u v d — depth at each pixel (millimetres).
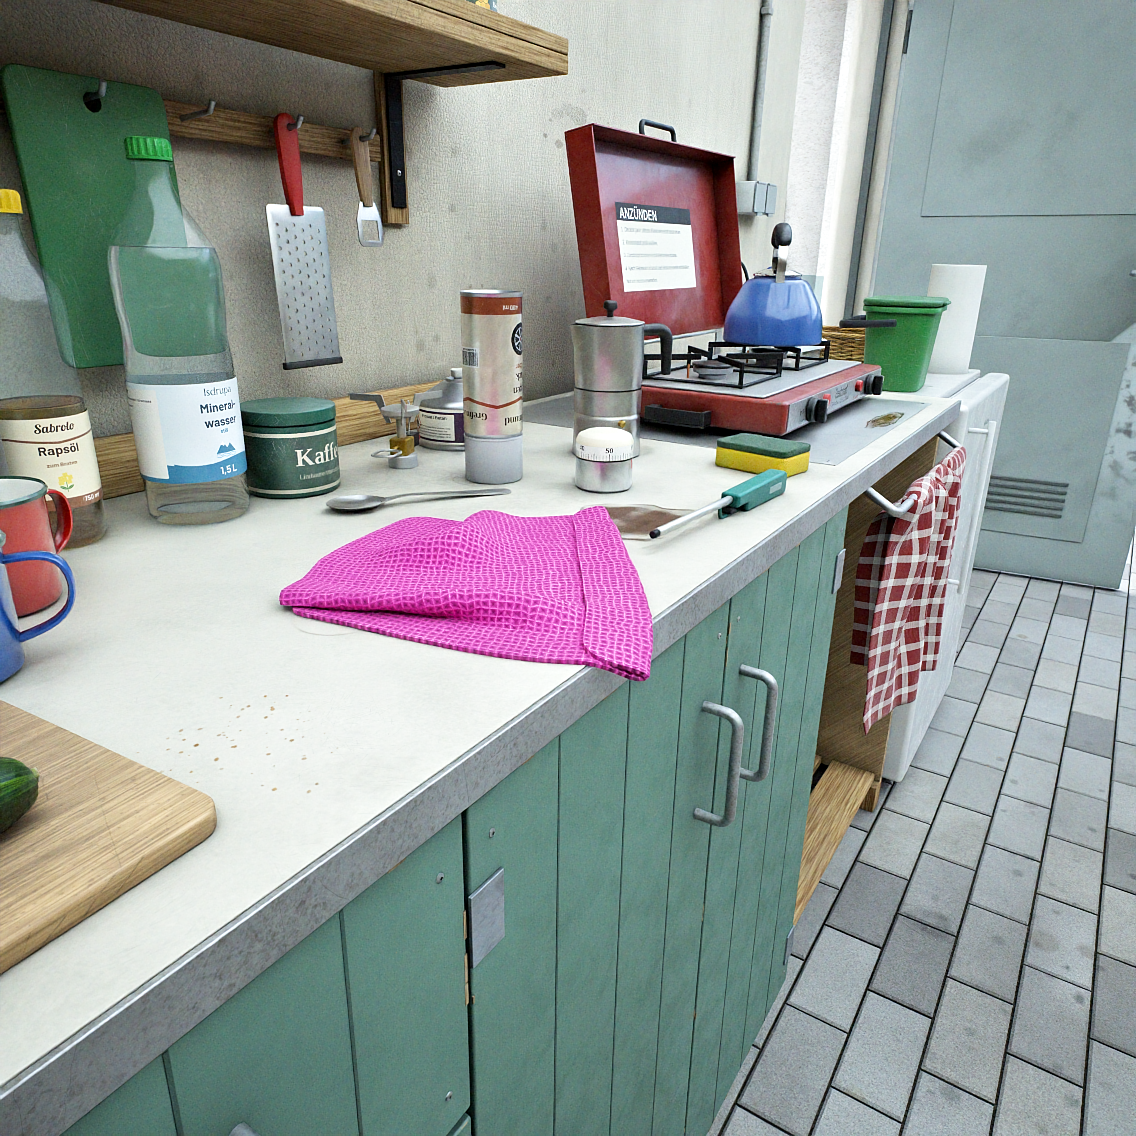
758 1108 1175
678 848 752
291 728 456
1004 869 1638
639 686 611
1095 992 1374
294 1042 376
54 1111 277
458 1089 507
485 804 468
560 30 1339
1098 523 2952
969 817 1785
